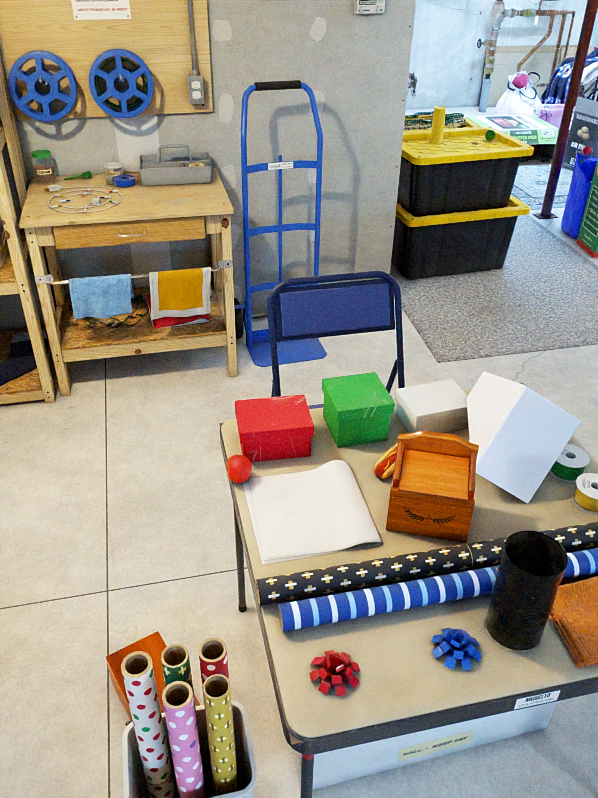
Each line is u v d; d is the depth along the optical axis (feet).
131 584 7.331
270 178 10.702
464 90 24.518
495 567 4.355
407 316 12.165
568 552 4.665
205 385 10.361
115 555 7.653
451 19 23.089
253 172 9.749
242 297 11.745
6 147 9.639
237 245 11.200
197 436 9.371
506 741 6.000
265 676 6.478
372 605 4.145
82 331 10.049
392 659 3.989
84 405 9.916
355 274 7.100
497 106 21.422
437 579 4.273
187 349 11.187
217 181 9.866
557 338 11.604
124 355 9.974
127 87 9.411
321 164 9.876
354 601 4.136
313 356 11.029
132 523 8.049
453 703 3.776
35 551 7.687
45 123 9.577
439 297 12.767
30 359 10.357
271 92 9.999
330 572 4.307
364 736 3.713
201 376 10.556
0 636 6.796
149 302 10.532
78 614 7.016
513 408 4.890
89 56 9.181
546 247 14.693
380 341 11.460
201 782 4.063
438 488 4.552
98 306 9.193
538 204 16.805
